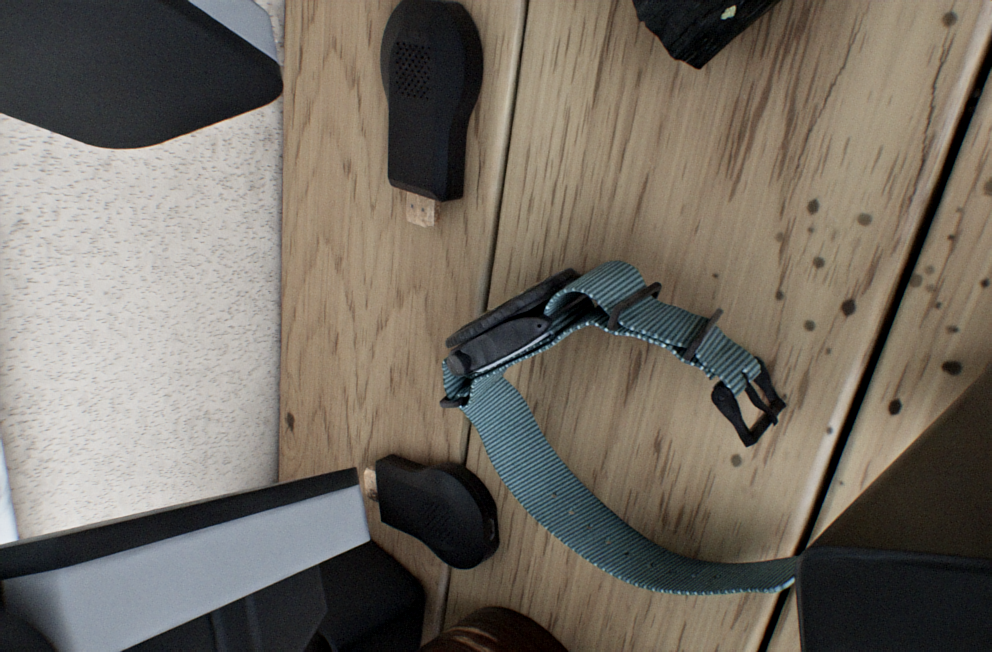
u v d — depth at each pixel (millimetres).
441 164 254
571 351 250
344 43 287
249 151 334
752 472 216
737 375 191
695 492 231
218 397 373
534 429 265
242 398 383
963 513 98
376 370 323
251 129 331
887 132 173
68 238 295
